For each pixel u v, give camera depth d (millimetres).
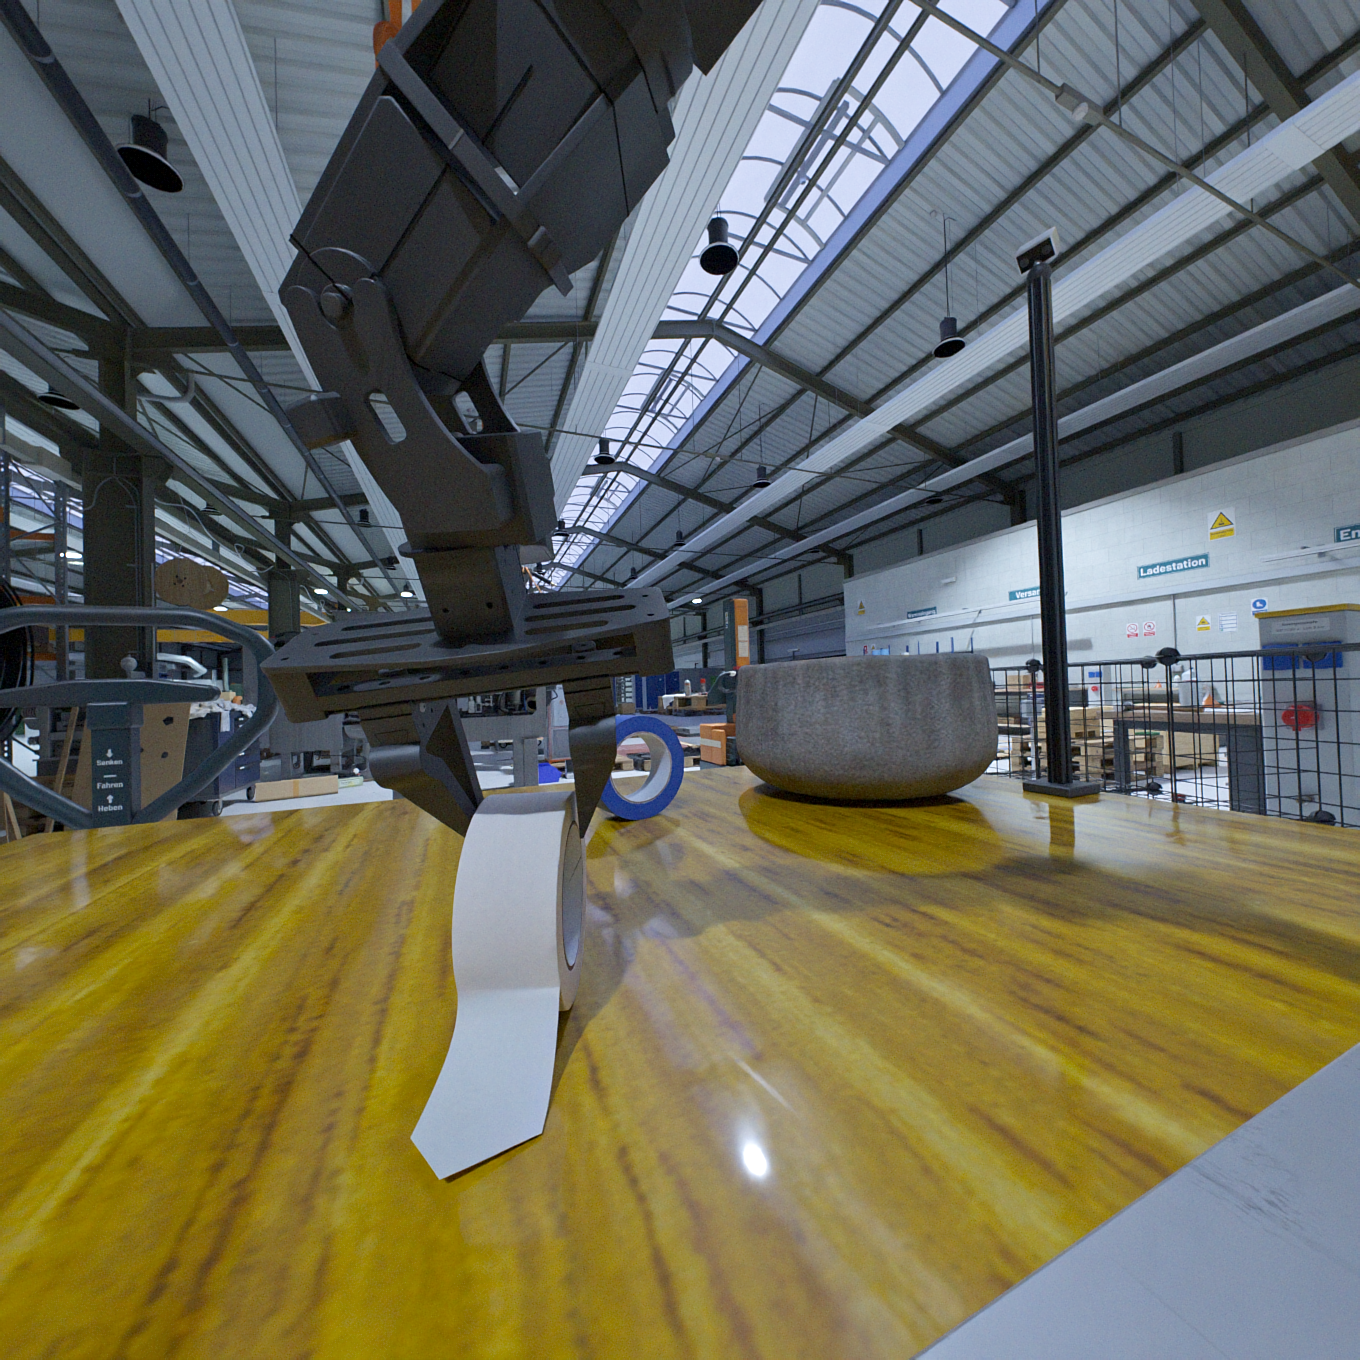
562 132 129
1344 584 6494
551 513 195
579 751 214
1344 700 1643
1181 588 7926
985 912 326
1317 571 6657
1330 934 285
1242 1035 208
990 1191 148
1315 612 1696
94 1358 116
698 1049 210
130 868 471
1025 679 9666
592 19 120
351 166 130
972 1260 130
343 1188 155
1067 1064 195
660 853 466
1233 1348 99
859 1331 117
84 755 4446
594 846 493
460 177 131
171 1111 186
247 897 391
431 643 197
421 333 146
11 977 284
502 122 129
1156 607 8268
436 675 206
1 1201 154
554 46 122
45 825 4652
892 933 302
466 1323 120
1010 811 576
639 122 141
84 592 7463
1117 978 250
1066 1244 133
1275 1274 111
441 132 123
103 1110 188
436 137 139
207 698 812
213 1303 126
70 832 617
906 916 324
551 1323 120
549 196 136
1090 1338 101
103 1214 149
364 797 5636
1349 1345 99
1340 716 1651
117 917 361
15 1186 159
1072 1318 105
